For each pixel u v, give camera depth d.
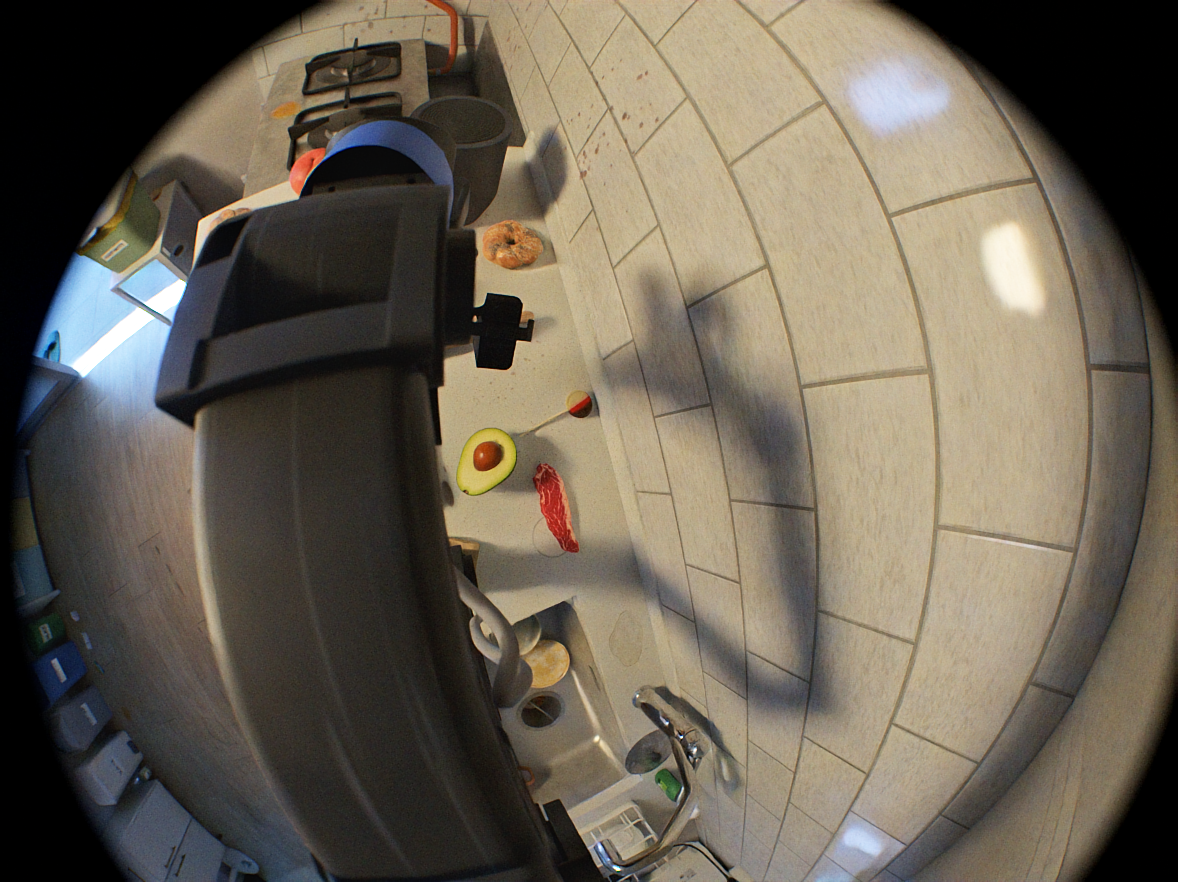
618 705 0.596
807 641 0.287
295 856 0.840
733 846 0.644
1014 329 0.068
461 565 0.288
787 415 0.233
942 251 0.083
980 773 0.116
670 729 0.504
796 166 0.120
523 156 0.349
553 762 0.769
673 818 0.349
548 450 0.468
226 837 0.600
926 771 0.167
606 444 0.508
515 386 0.431
